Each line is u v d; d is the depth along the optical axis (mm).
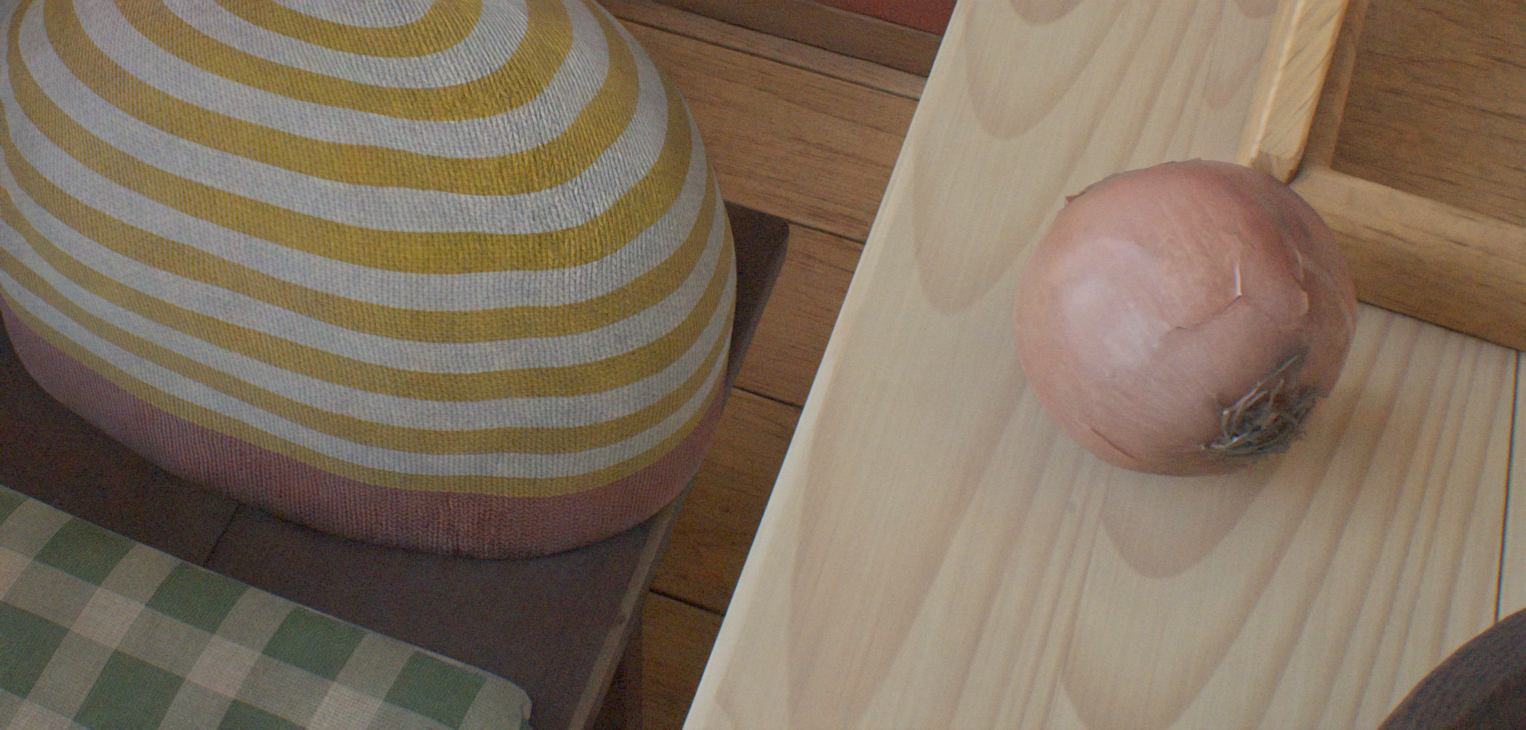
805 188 1536
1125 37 563
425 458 747
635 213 708
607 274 704
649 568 802
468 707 713
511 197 689
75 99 718
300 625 735
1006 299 498
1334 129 493
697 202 735
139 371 777
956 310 495
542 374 722
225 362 743
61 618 729
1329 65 506
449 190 689
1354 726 422
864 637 434
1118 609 440
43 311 792
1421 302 491
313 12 701
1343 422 475
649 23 1657
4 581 739
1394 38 554
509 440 742
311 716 706
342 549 798
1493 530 456
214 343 737
